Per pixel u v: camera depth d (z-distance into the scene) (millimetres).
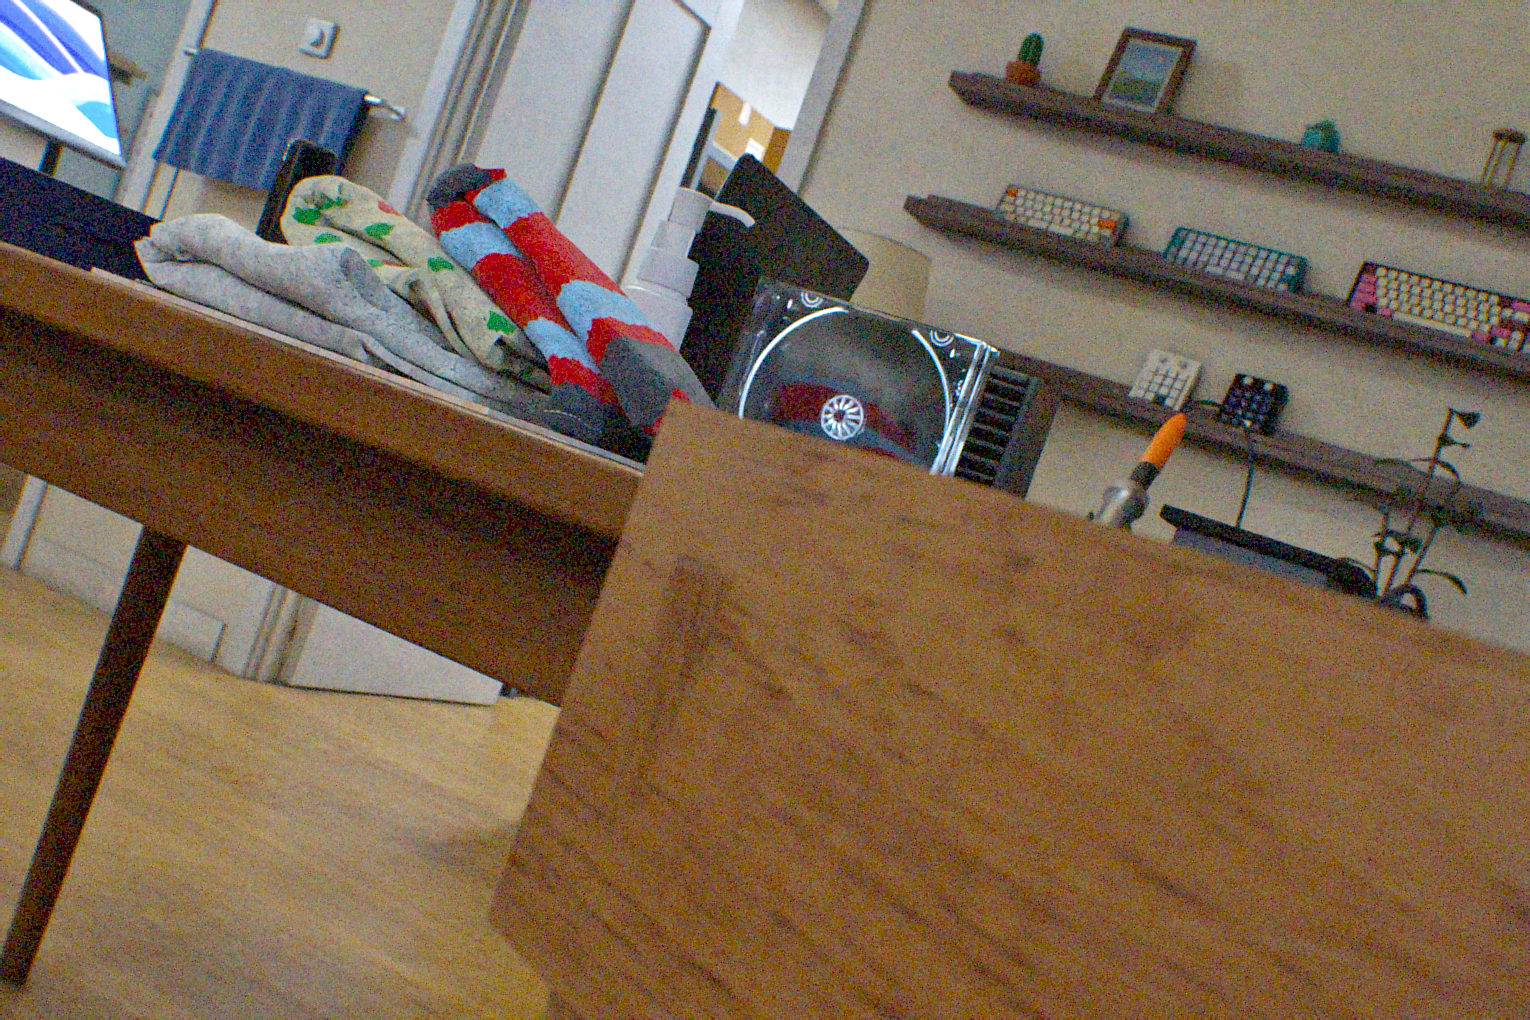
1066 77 3513
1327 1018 206
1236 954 214
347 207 887
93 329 803
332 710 4153
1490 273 3139
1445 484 3114
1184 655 226
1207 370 3323
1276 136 3326
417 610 789
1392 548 3147
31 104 3202
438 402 721
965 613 253
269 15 4396
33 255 828
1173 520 1290
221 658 4200
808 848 264
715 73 4951
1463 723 203
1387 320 3104
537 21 4243
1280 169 3277
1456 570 3099
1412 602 3122
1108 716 231
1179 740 224
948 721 250
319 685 4327
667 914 284
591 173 4612
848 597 271
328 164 1044
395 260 864
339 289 778
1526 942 194
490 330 810
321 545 815
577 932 304
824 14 6395
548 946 311
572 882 310
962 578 255
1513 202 3043
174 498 855
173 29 8301
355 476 812
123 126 8234
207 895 2519
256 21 4411
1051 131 3512
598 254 4774
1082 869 229
